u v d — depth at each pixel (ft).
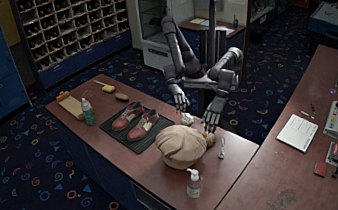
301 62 13.470
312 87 6.293
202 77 6.381
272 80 12.030
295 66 13.103
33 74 12.357
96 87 6.957
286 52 14.587
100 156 4.982
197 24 10.702
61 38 11.926
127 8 14.613
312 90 6.178
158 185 4.210
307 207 3.518
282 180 4.042
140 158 4.742
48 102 11.740
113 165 4.702
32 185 7.608
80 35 13.288
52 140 9.472
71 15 11.954
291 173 4.136
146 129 5.209
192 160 4.118
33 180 7.791
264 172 4.238
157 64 12.853
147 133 5.268
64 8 11.380
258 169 4.309
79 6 12.764
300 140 4.709
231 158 4.585
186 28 10.429
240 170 4.335
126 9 14.615
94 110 6.080
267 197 3.807
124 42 15.486
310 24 12.855
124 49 16.013
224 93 3.828
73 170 8.185
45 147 9.152
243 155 4.617
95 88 6.917
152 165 4.586
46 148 9.105
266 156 4.536
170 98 11.312
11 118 10.825
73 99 6.453
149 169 4.511
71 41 12.642
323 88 6.222
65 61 12.584
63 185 7.649
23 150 9.028
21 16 10.581
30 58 11.299
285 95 10.937
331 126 4.814
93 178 7.205
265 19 17.683
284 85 11.608
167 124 5.444
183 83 6.360
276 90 11.305
